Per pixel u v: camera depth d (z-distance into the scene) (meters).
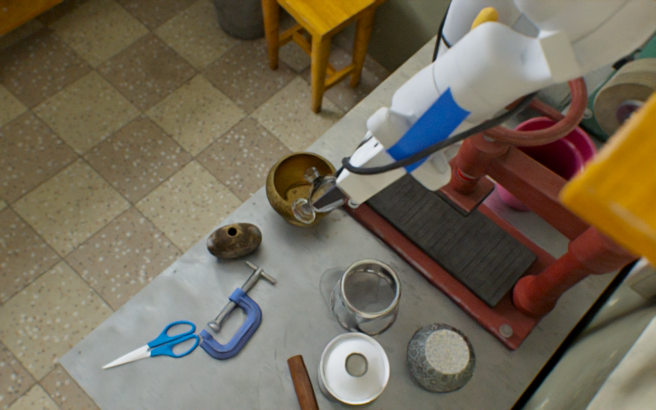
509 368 0.923
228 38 2.190
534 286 0.892
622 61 1.097
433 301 0.962
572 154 0.994
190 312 0.932
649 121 0.273
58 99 2.034
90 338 0.909
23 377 1.647
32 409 1.615
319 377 0.879
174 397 0.878
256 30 2.145
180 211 1.880
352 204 1.004
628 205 0.254
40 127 1.983
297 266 0.975
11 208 1.857
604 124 0.967
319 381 0.876
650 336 0.669
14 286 1.752
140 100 2.052
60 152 1.948
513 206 1.033
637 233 0.254
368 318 0.860
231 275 0.962
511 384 0.913
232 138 2.008
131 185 1.910
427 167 0.513
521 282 0.937
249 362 0.904
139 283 1.772
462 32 0.869
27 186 1.889
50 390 1.636
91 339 0.908
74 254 1.801
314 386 0.894
